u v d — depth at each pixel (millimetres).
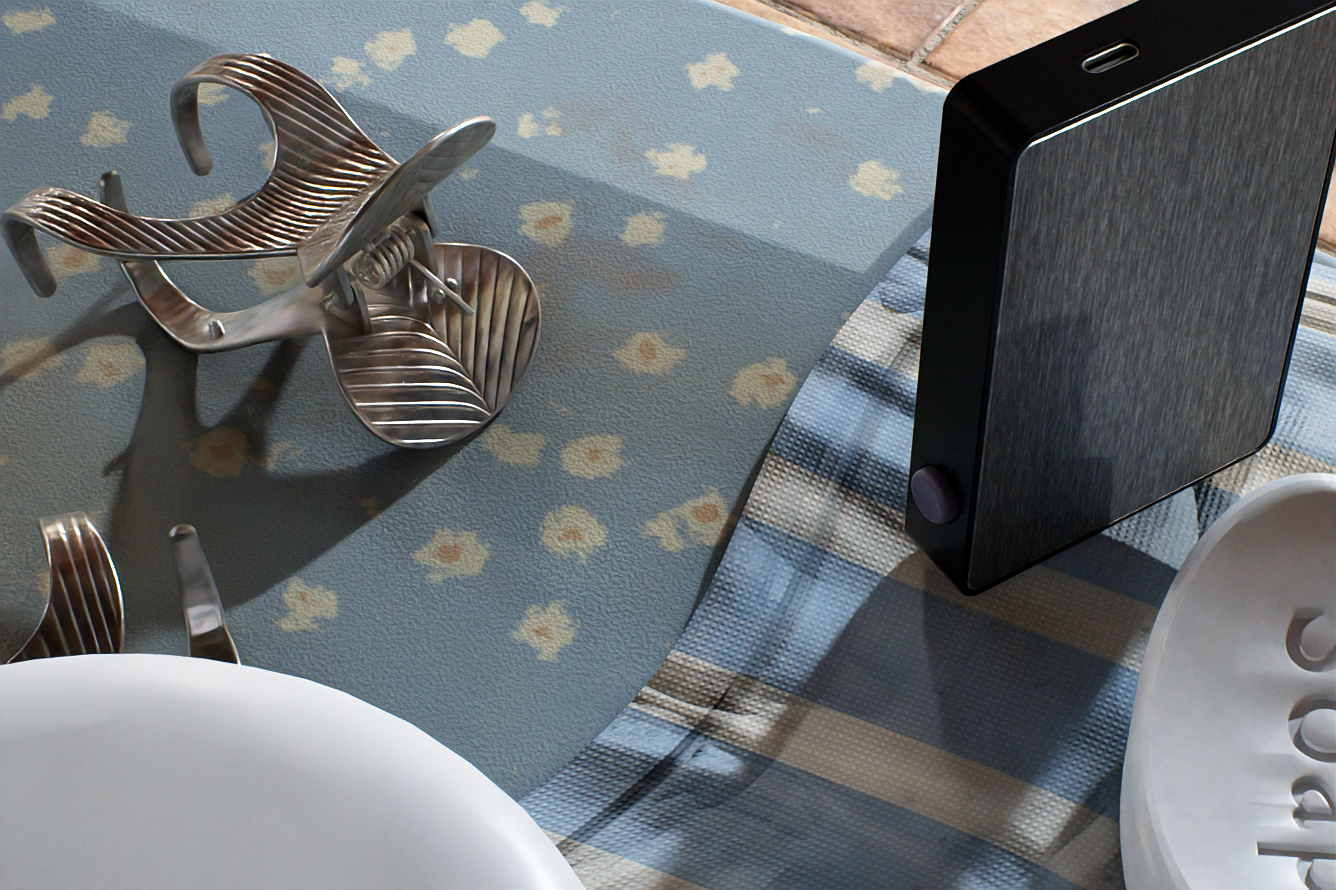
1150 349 452
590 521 487
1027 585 474
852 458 490
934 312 437
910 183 537
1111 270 433
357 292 487
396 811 267
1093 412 455
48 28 571
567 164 542
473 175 541
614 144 546
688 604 475
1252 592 435
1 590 481
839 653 466
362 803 267
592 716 461
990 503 455
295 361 512
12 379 511
